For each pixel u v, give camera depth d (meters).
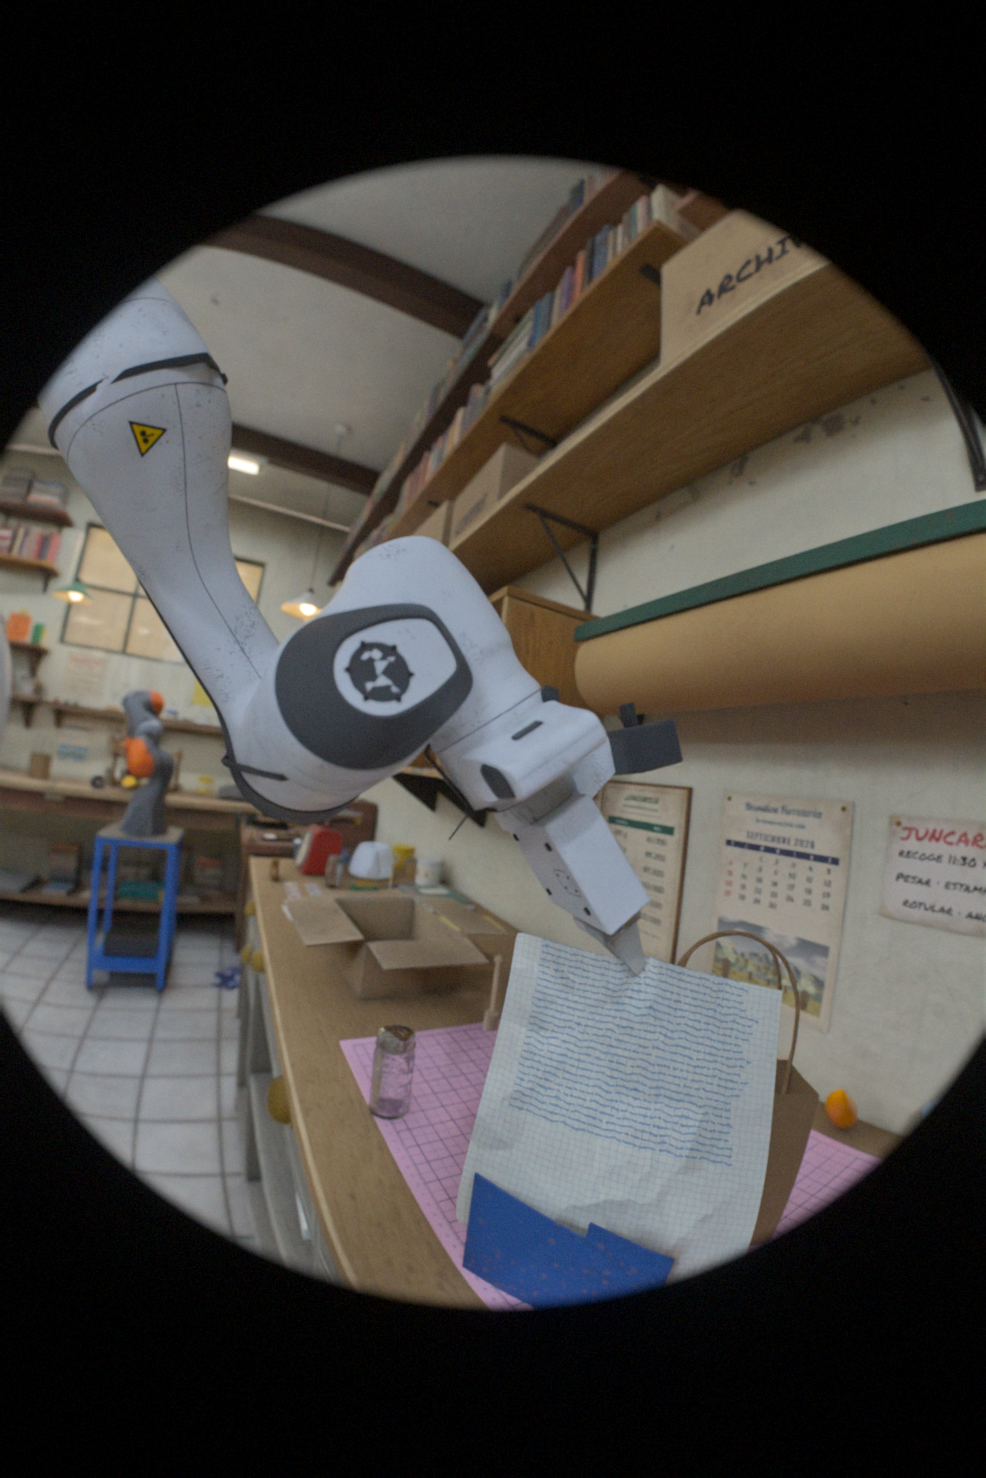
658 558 1.007
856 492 0.653
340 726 0.235
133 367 0.217
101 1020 1.890
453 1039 0.673
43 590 3.056
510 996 0.385
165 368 0.229
